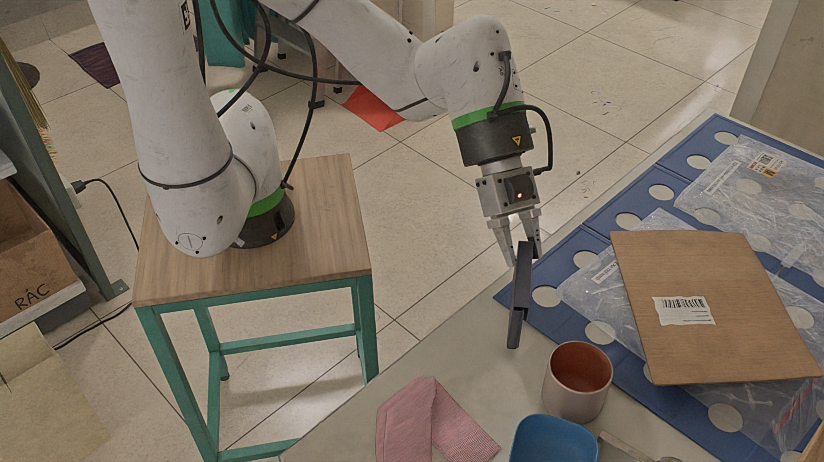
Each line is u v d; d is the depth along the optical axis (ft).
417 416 2.881
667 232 3.522
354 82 3.572
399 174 7.987
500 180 3.007
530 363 3.107
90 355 6.154
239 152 3.356
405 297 6.642
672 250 3.428
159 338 3.920
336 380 5.964
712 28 10.514
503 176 3.022
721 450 2.791
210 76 9.526
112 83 9.377
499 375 3.061
